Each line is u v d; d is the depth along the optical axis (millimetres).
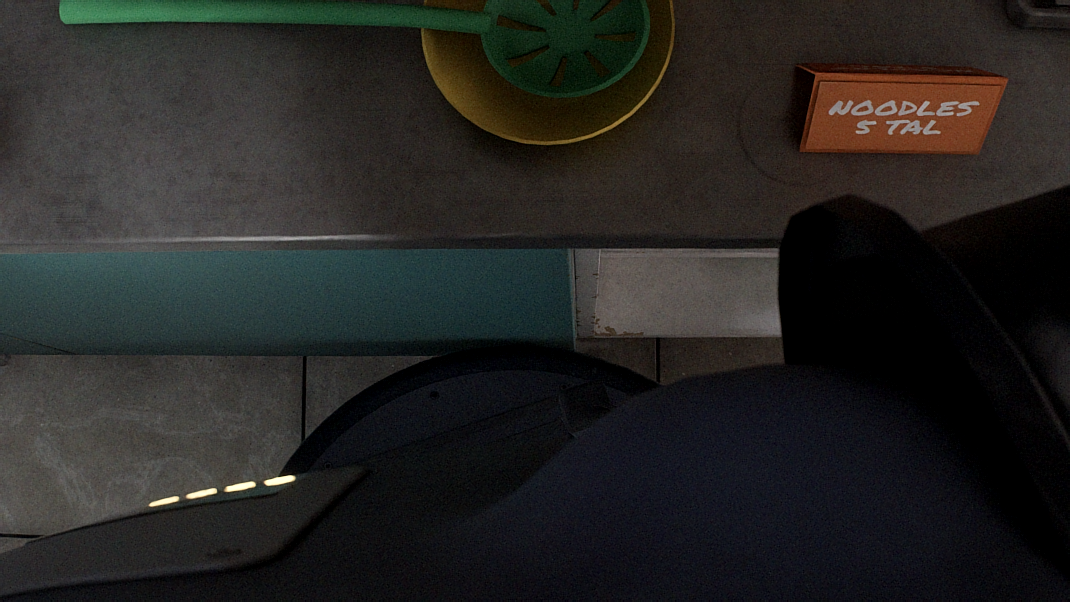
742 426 134
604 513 137
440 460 283
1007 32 624
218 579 156
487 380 1209
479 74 623
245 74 633
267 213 623
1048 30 623
